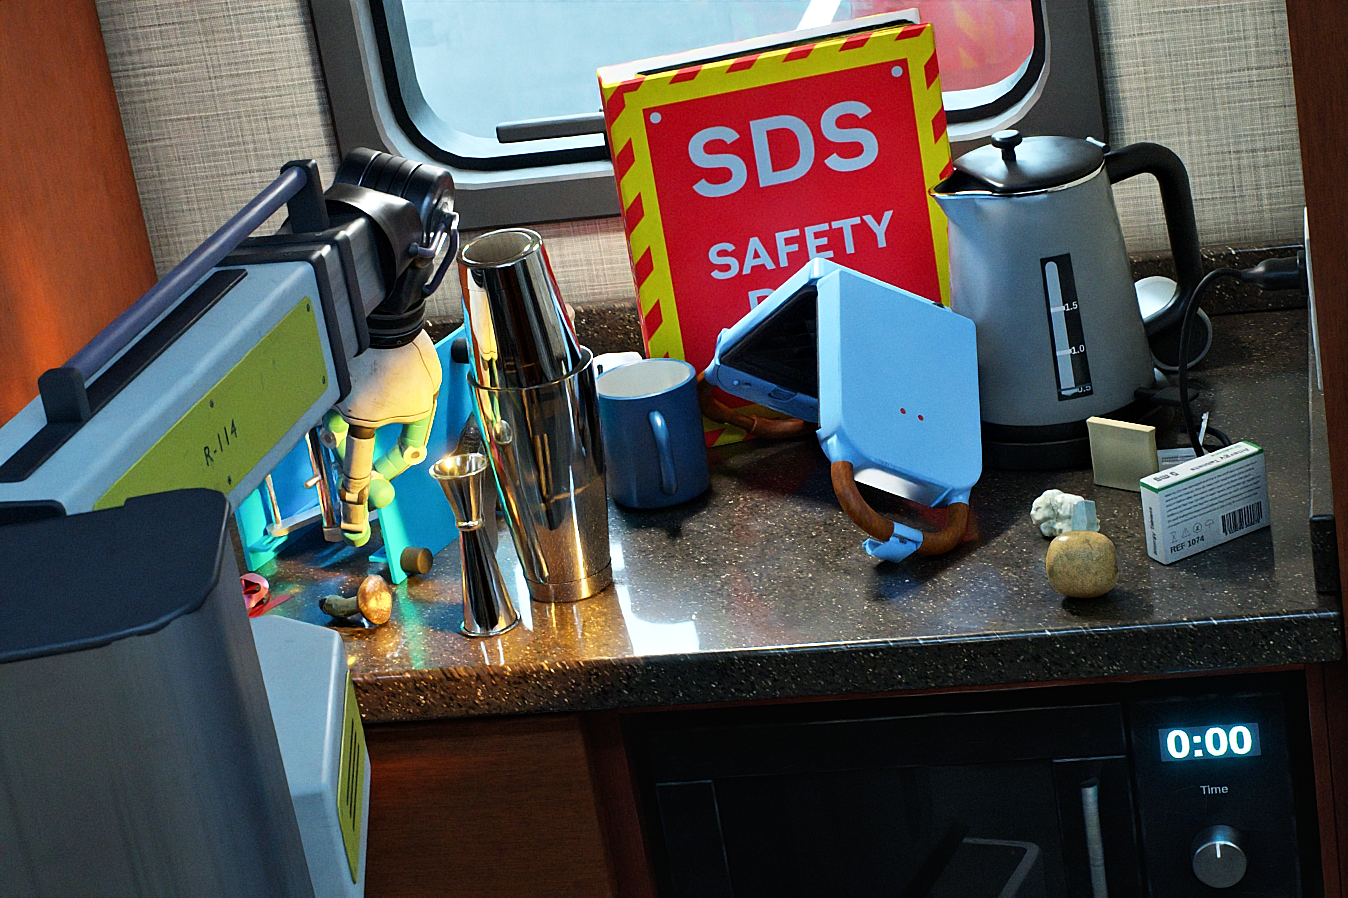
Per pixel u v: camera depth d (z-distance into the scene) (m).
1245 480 2.244
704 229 2.508
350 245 1.998
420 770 2.330
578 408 2.282
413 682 2.274
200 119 2.780
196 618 1.419
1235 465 2.236
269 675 1.762
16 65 2.580
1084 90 2.618
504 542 2.464
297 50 2.738
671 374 2.502
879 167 2.509
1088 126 2.630
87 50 2.726
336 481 2.293
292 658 1.778
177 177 2.806
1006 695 2.282
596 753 2.322
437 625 2.341
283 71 2.748
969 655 2.187
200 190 2.807
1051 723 2.261
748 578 2.329
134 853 1.434
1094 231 2.389
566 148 2.764
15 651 1.396
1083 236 2.384
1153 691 2.250
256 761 1.469
